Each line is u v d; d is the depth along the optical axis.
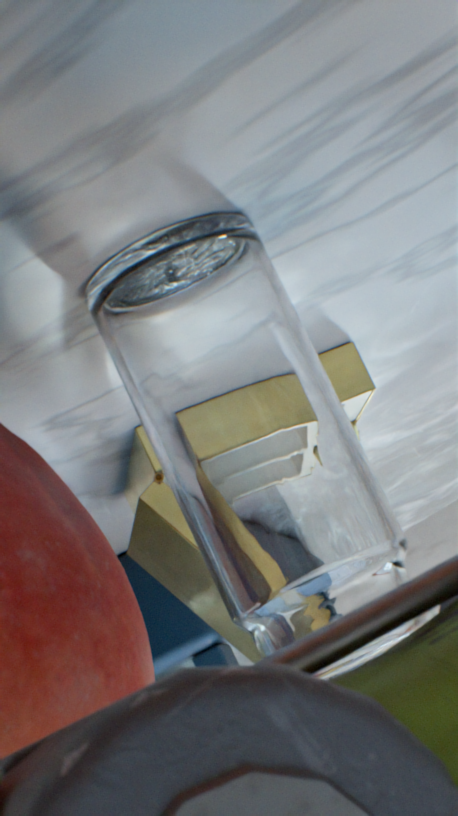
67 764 0.070
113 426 0.296
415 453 0.453
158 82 0.172
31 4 0.145
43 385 0.256
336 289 0.275
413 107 0.210
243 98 0.185
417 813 0.075
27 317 0.224
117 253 0.216
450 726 0.082
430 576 0.090
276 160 0.208
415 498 0.529
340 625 0.087
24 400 0.258
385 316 0.304
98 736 0.071
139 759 0.071
